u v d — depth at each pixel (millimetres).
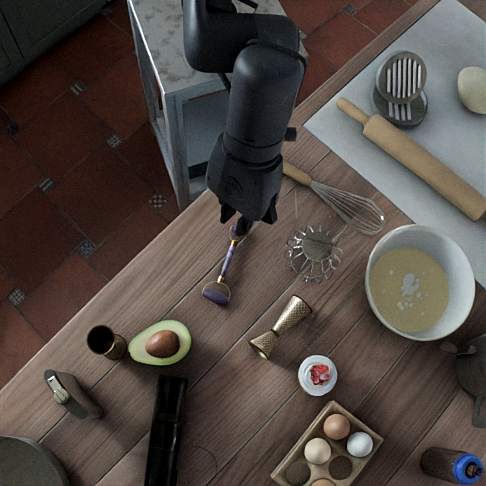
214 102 1769
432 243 876
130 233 1870
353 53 2181
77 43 2114
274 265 911
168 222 1893
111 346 810
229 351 861
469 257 939
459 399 857
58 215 1873
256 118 562
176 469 772
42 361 834
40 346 1725
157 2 1202
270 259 913
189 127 1733
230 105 578
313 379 808
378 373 864
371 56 1065
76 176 1924
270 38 563
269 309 887
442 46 1092
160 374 842
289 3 2248
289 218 939
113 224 1876
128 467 792
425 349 881
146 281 888
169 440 766
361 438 774
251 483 797
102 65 2083
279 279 904
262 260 912
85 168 1936
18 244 1829
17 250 1822
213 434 818
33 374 826
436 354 879
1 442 783
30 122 1983
